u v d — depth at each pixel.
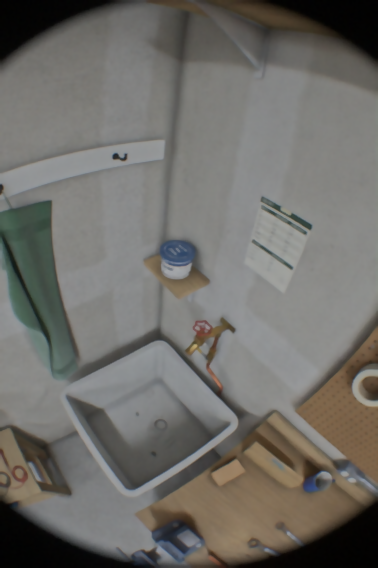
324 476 0.645
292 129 0.460
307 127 0.431
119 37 0.425
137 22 0.411
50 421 1.234
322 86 0.353
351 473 0.555
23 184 0.534
